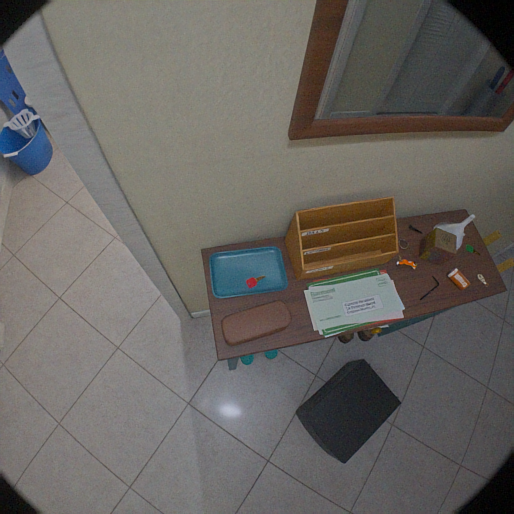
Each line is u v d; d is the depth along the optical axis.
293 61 0.369
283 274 0.748
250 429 1.276
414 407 1.343
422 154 0.613
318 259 0.757
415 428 1.301
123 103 0.375
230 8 0.293
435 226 0.846
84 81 0.332
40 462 1.142
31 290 1.481
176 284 1.027
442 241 0.742
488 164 0.697
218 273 0.745
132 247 0.704
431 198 0.817
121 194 0.523
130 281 1.539
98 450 1.194
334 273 0.769
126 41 0.302
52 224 1.657
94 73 0.326
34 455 1.152
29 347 1.357
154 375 1.350
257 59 0.358
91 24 0.273
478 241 0.843
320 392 1.279
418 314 0.733
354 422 1.122
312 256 0.727
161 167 0.502
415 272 0.784
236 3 0.289
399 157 0.609
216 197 0.614
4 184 1.669
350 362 1.361
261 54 0.353
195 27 0.306
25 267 1.534
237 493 1.161
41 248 1.588
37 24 0.240
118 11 0.269
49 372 1.317
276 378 1.376
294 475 1.202
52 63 0.287
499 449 1.245
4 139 1.659
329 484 1.190
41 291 1.483
